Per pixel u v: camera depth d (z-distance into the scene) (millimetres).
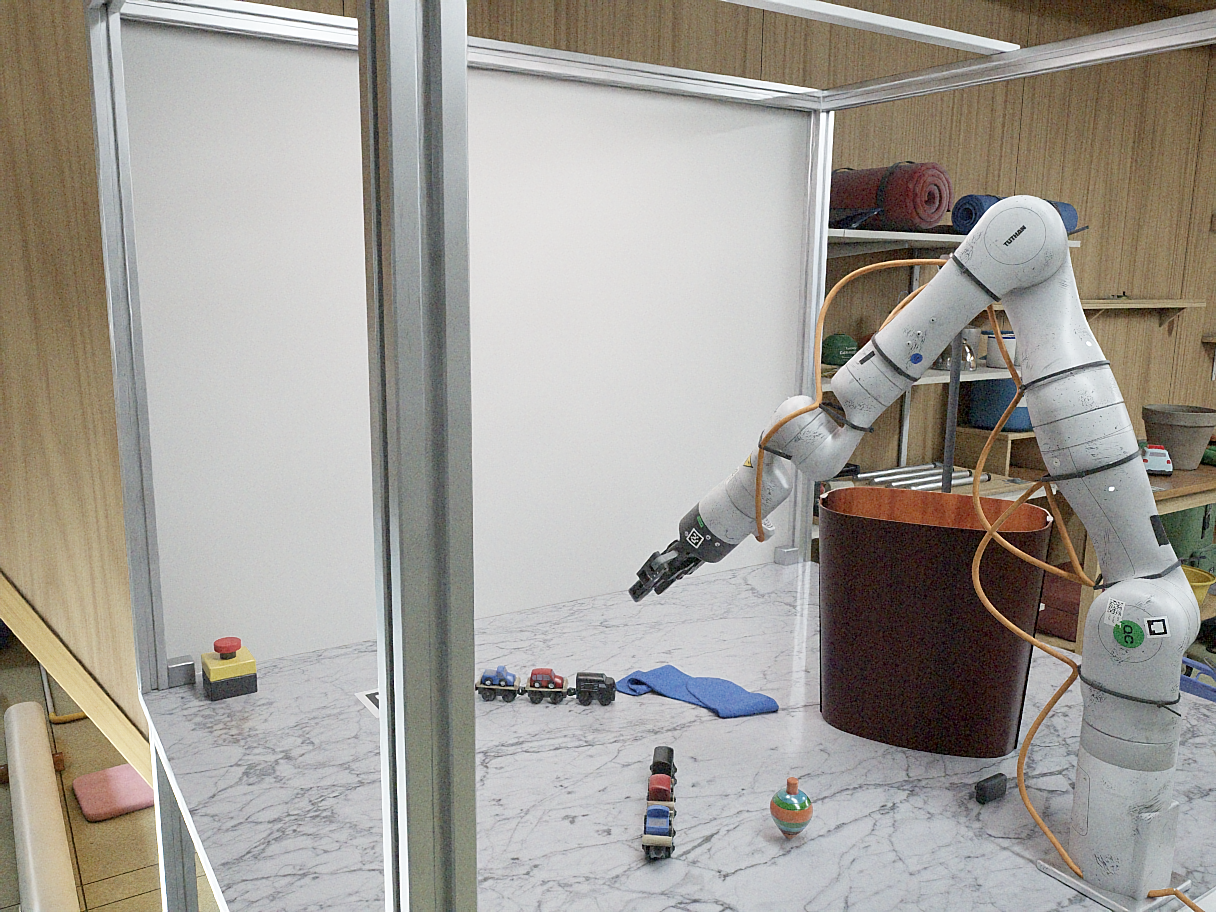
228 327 1526
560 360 1858
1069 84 3584
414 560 487
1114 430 1003
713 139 1967
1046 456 1046
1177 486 3224
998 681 1304
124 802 2675
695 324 2018
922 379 2646
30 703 3066
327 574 1678
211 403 1531
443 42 453
